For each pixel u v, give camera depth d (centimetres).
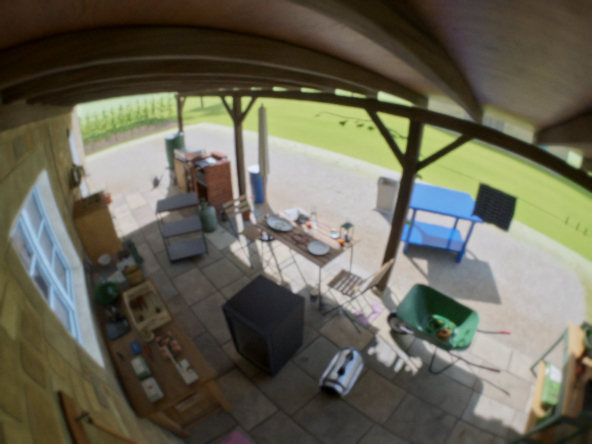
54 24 23.0
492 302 271.5
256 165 502.9
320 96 264.8
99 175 697.4
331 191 566.3
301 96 283.5
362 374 211.9
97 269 200.0
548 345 179.6
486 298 280.0
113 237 245.8
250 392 194.4
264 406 182.5
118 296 167.1
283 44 85.3
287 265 356.1
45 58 29.7
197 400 159.5
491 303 270.4
